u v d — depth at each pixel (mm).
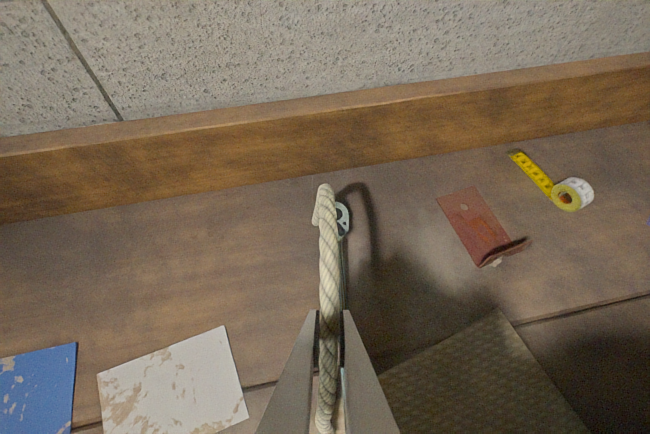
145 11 271
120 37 284
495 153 453
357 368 156
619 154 458
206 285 363
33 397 310
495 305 362
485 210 410
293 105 345
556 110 421
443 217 408
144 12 272
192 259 376
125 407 309
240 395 316
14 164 319
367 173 433
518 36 367
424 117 382
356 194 419
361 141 393
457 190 426
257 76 342
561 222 409
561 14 355
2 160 312
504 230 399
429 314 356
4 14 253
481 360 335
